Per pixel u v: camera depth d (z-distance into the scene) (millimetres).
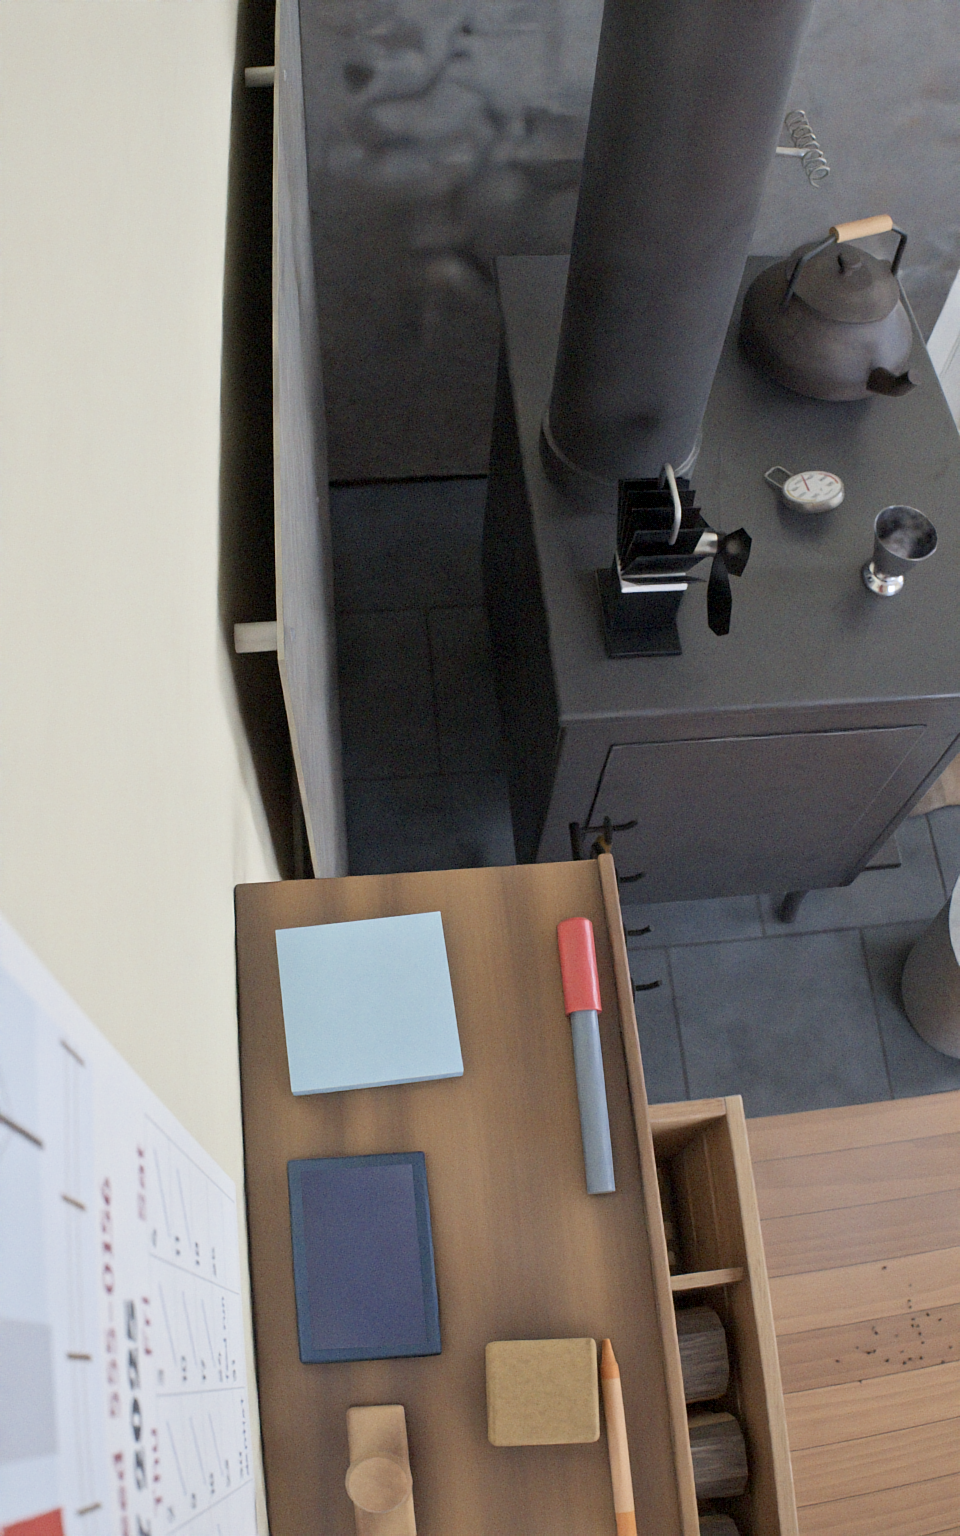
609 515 1321
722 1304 1447
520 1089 584
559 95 1542
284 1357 525
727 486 1345
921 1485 1564
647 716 1225
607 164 972
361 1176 552
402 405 2060
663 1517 499
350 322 1882
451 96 1531
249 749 762
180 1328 351
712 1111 1410
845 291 1312
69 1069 259
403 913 619
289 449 779
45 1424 204
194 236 584
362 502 2236
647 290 1055
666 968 1887
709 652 1253
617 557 1199
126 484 383
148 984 370
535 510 1320
